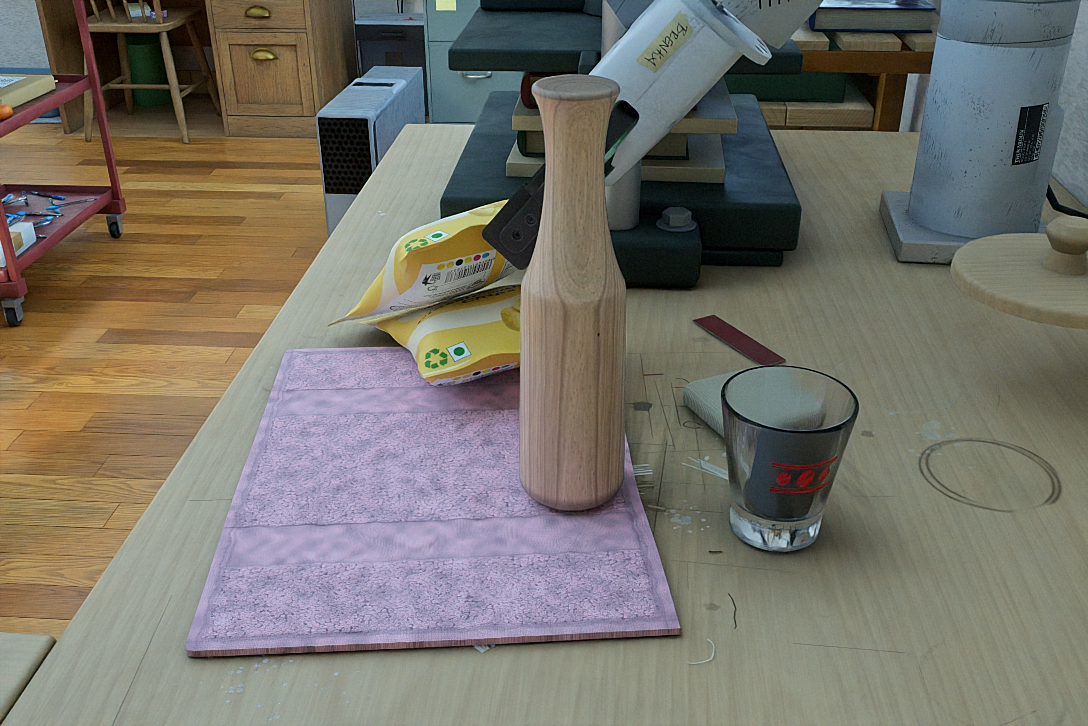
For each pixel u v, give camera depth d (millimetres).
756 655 443
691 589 479
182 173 3869
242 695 424
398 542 503
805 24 1224
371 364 659
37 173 3876
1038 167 788
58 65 4213
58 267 3105
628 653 444
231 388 643
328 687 428
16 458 2212
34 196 3265
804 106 1594
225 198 3628
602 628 450
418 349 610
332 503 531
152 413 2371
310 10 4024
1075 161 951
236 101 4203
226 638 446
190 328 2747
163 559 500
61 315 2819
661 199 790
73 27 4319
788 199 789
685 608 468
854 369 661
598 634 449
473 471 555
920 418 609
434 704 420
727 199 789
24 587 1852
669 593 470
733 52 524
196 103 4743
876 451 579
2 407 2397
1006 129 764
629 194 749
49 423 2335
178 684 430
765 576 487
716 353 680
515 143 876
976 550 503
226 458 575
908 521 523
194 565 496
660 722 411
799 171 1005
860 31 1182
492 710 417
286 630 450
